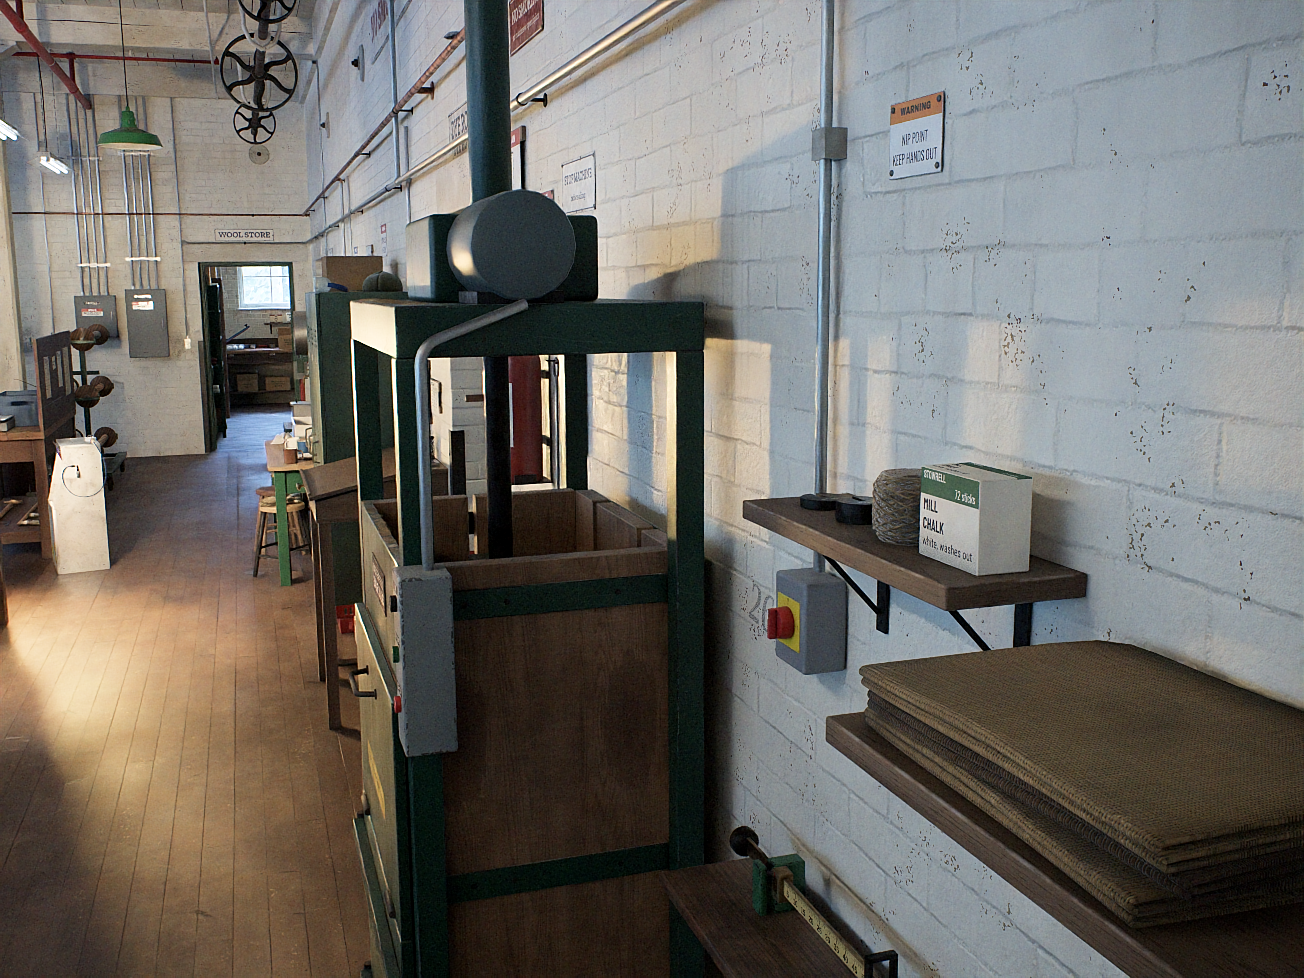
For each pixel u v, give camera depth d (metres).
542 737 2.072
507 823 2.075
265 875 3.847
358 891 3.741
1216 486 1.040
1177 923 0.740
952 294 1.408
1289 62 0.943
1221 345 1.025
